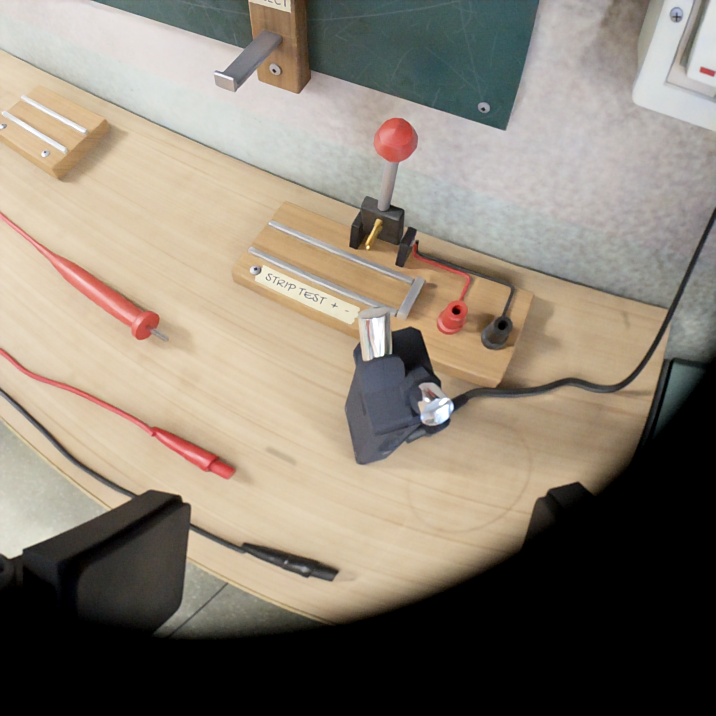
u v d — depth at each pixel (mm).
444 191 304
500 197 278
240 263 324
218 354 289
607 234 238
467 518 168
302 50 296
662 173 197
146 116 467
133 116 470
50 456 238
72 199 404
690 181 186
